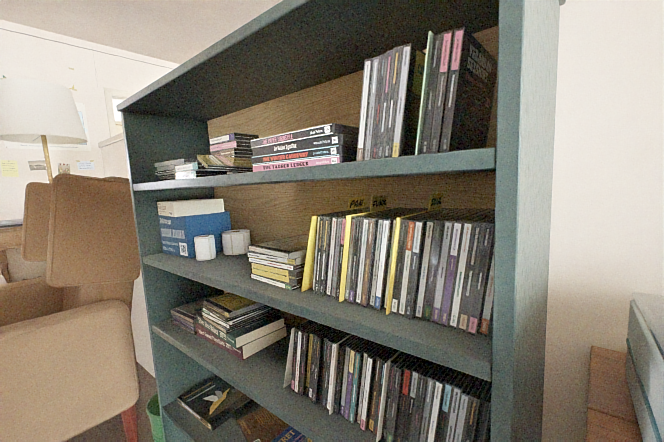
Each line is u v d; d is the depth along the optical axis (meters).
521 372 0.304
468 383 0.369
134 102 0.728
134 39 3.211
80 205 0.995
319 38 0.453
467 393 0.353
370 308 0.426
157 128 0.860
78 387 0.980
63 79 3.072
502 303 0.272
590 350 0.403
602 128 0.390
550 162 0.398
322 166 0.387
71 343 0.963
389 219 0.387
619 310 0.402
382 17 0.404
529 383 0.349
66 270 0.978
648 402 0.236
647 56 0.357
